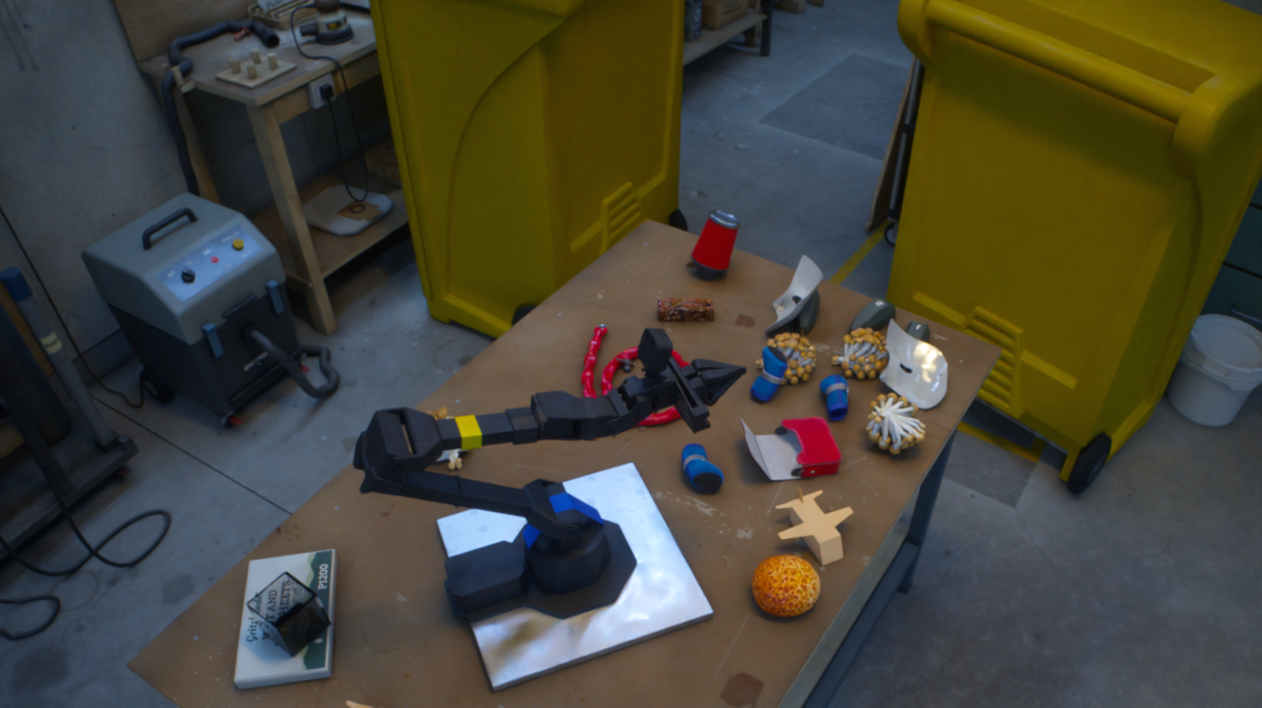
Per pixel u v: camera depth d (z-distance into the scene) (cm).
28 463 250.2
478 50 234.4
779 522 162.8
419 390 297.5
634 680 141.1
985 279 261.3
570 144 263.7
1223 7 213.7
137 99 263.5
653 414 174.9
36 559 245.1
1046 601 258.0
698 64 471.0
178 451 274.8
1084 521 278.3
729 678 142.4
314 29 264.2
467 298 309.6
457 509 160.4
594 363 184.6
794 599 146.9
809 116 437.7
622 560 152.2
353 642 141.9
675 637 146.5
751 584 154.0
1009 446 296.9
